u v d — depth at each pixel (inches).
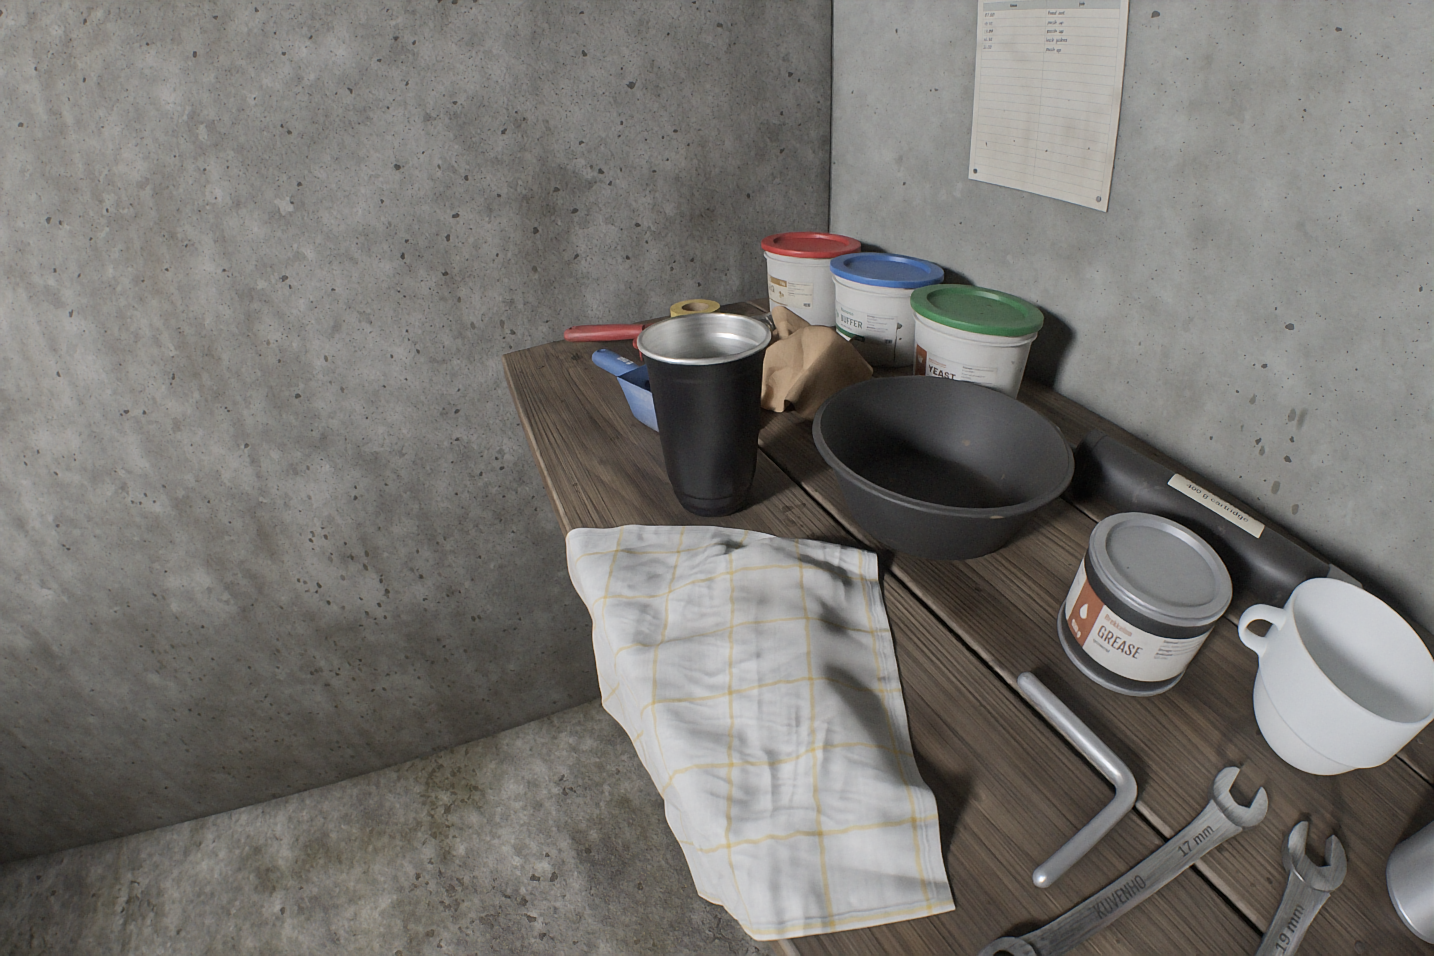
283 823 36.13
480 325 30.91
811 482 20.18
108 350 19.48
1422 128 8.86
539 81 25.64
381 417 30.27
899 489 19.47
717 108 30.94
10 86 10.94
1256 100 13.38
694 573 15.84
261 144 20.00
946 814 10.38
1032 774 10.90
